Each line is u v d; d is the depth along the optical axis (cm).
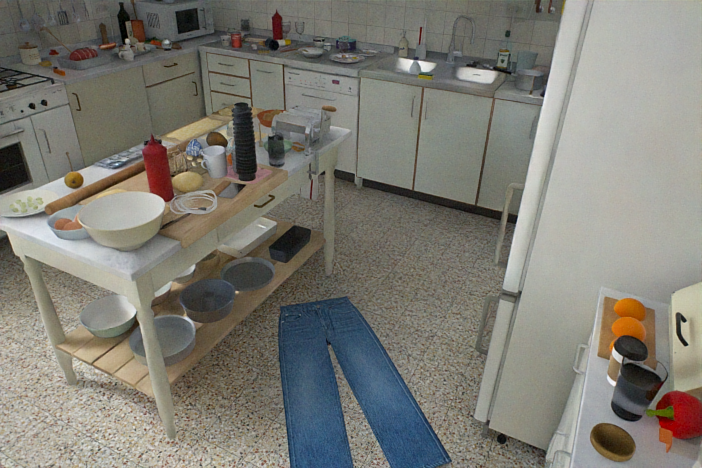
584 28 126.1
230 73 394.8
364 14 388.0
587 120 134.0
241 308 231.3
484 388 190.9
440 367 236.7
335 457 195.1
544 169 144.9
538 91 310.3
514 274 163.9
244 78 390.7
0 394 217.0
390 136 356.3
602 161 136.8
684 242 136.5
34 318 257.8
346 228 340.7
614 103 129.4
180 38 405.4
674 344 117.3
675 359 113.2
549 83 134.4
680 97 122.5
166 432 198.9
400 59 376.0
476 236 336.3
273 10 421.2
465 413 214.9
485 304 178.5
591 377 114.8
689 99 121.8
